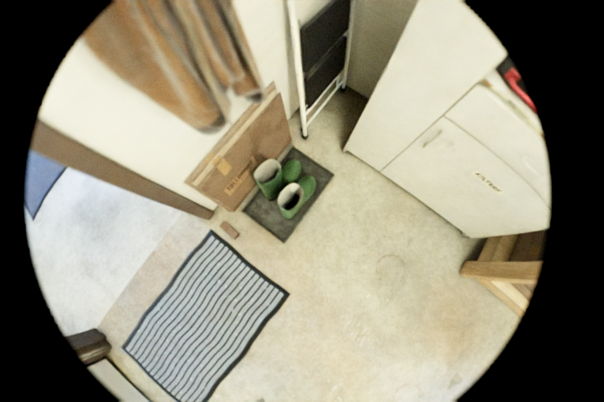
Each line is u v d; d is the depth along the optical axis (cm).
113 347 112.1
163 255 123.5
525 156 56.4
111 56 32.8
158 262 122.7
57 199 131.5
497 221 89.4
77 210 129.7
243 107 88.5
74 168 42.7
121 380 101.0
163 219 127.9
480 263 107.7
